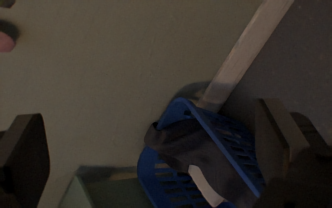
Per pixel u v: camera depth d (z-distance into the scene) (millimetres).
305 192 94
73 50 1342
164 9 1393
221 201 1684
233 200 1623
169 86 1637
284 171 126
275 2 1573
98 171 1779
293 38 1608
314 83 1541
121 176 1870
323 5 1528
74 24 1284
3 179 124
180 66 1594
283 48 1637
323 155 113
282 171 126
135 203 1701
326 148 117
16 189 127
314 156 116
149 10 1370
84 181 1781
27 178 138
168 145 1669
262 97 1696
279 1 1579
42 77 1356
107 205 1633
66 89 1429
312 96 1545
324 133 1507
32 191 142
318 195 92
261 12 1575
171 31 1466
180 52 1548
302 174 109
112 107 1576
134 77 1528
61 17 1250
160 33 1451
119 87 1528
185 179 1827
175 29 1468
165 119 1671
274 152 135
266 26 1635
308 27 1566
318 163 113
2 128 1417
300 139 127
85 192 1604
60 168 1666
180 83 1653
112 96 1541
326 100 1506
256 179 1435
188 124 1693
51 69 1352
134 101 1606
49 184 1698
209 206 1758
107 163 1771
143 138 1769
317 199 91
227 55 1667
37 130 151
